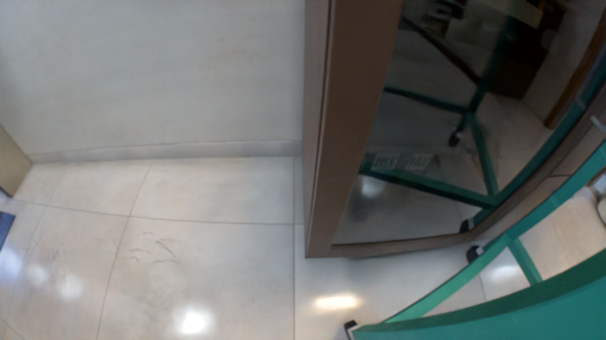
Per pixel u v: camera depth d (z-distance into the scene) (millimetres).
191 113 693
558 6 116
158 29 466
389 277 569
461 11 167
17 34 331
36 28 349
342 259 610
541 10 131
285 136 782
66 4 337
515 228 391
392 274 574
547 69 188
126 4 394
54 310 428
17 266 484
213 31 490
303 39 517
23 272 477
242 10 454
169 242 636
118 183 780
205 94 640
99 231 641
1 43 320
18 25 310
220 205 725
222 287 559
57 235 608
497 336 82
